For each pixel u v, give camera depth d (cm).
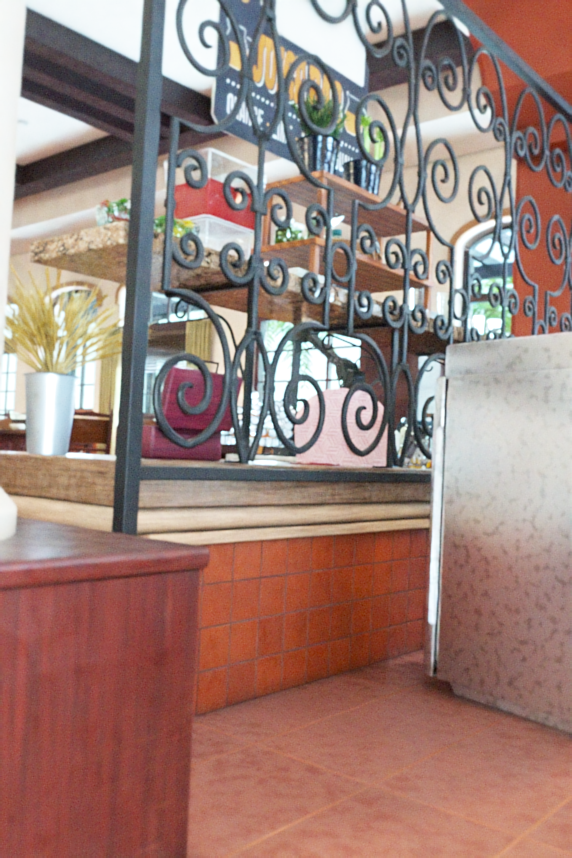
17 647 101.9
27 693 103.0
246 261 202.3
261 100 327.2
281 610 218.7
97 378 1122.8
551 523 198.7
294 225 251.8
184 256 186.4
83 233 181.6
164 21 174.6
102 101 741.7
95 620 111.0
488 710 210.0
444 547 226.0
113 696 113.5
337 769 165.5
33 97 738.6
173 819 122.5
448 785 159.6
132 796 116.4
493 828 141.2
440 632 225.4
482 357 220.8
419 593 273.6
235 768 163.5
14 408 1253.6
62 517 185.9
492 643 210.8
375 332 279.0
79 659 109.1
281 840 133.5
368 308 238.8
